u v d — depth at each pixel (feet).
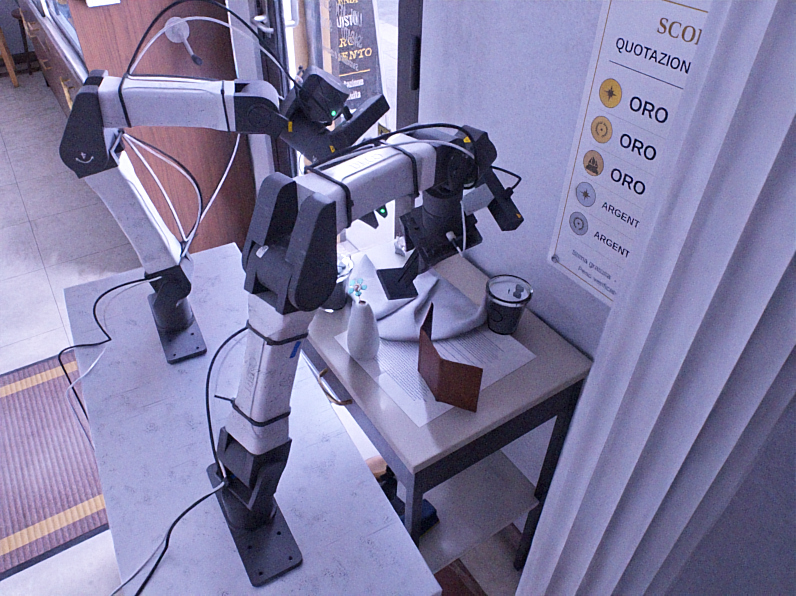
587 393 2.385
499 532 5.610
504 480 4.732
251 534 2.600
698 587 3.666
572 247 3.521
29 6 10.078
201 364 3.416
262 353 2.212
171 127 7.350
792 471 2.847
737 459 2.062
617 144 3.001
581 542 2.627
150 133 7.248
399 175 2.304
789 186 1.423
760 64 1.330
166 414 3.135
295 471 2.888
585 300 3.656
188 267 3.418
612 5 2.756
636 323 1.959
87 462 6.071
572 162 3.295
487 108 3.812
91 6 6.192
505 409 3.382
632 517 2.336
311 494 2.795
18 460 6.065
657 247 1.781
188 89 2.775
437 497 4.603
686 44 2.525
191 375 3.350
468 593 5.167
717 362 1.772
